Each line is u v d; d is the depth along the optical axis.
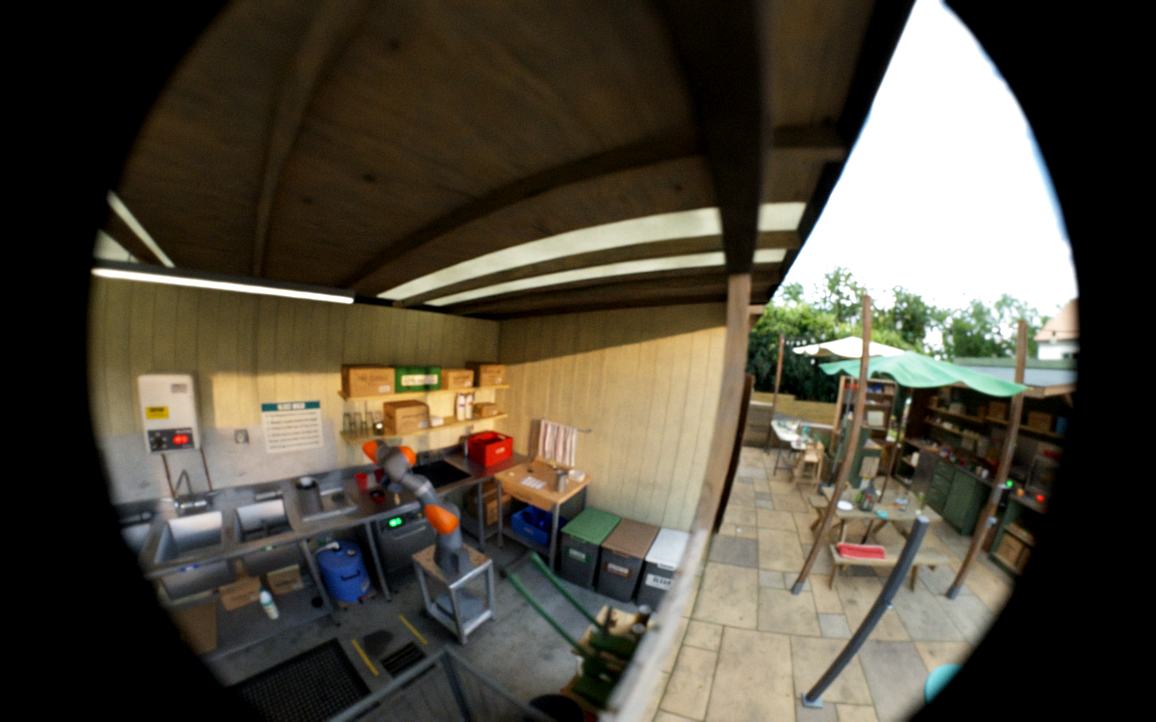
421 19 0.214
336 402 1.709
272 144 0.279
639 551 1.904
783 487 3.980
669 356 2.409
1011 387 0.729
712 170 0.348
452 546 1.397
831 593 1.475
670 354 2.406
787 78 0.300
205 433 0.780
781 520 2.990
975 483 1.334
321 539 1.058
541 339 3.017
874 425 4.079
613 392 2.635
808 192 0.659
